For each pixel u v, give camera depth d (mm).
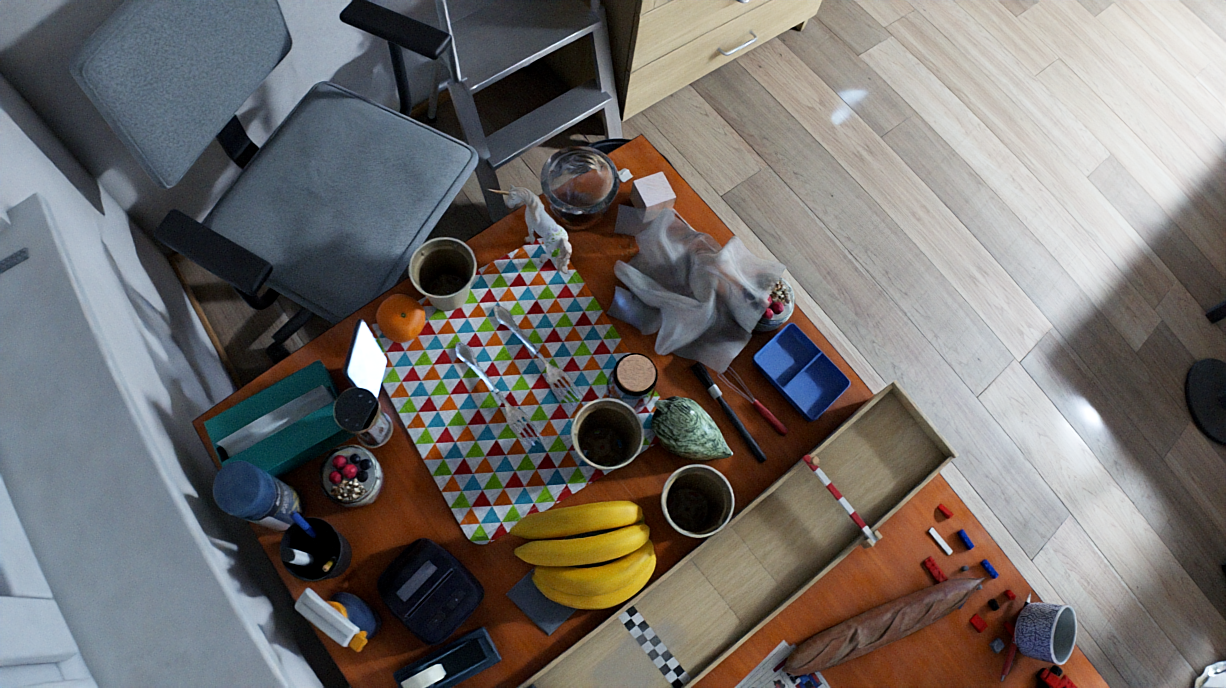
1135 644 1699
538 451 1035
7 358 748
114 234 1372
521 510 1003
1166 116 2411
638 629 953
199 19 1157
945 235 2105
